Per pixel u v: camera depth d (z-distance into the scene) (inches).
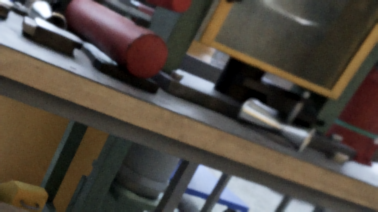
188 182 63.70
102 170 67.05
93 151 94.04
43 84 28.25
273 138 38.69
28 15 43.98
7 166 98.13
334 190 36.18
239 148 33.00
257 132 38.14
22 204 70.49
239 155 33.23
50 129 93.52
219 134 32.23
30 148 95.49
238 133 33.31
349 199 36.81
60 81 28.40
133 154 75.11
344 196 36.60
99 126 31.85
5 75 27.57
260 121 37.75
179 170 63.79
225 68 45.25
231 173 35.65
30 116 94.71
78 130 80.40
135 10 61.76
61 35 33.01
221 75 45.46
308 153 38.69
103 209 79.13
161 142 33.35
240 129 35.68
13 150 97.17
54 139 93.73
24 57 27.40
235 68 44.37
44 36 32.99
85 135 92.86
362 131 66.58
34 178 96.37
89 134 92.81
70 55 34.05
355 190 36.58
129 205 73.24
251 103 38.10
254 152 33.39
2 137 98.65
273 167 34.23
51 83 28.33
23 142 95.95
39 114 93.81
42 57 28.21
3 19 36.35
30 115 94.69
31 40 32.67
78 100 29.11
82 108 31.08
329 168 35.33
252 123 38.15
